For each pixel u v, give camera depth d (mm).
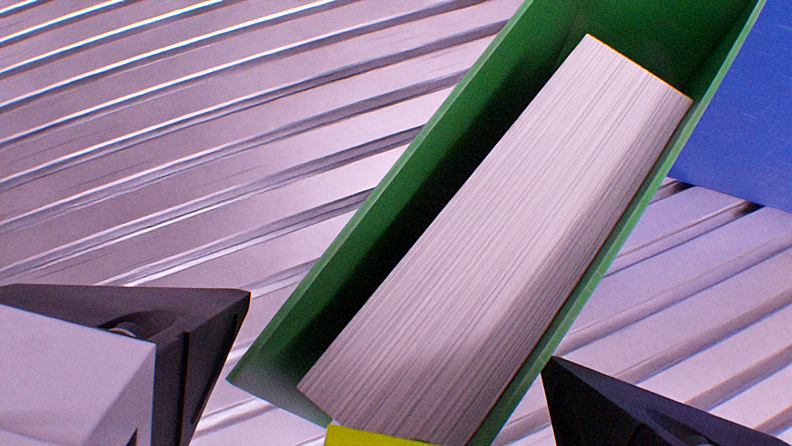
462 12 424
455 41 421
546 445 305
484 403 119
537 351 117
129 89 388
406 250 196
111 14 415
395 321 125
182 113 381
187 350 87
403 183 136
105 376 62
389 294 128
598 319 334
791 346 342
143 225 356
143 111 381
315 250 346
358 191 362
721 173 351
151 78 392
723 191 368
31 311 74
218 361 117
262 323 327
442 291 128
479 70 139
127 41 405
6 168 361
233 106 391
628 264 361
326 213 369
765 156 322
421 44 411
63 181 359
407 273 130
